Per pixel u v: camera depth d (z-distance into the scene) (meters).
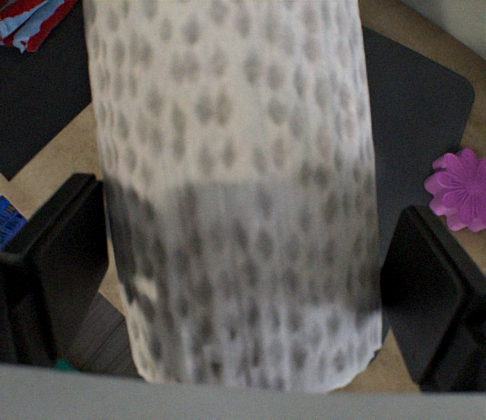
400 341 0.096
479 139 0.378
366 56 0.395
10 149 0.349
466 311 0.073
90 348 1.006
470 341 0.070
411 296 0.093
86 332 1.017
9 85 0.368
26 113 0.360
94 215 0.096
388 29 0.411
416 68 0.395
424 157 0.366
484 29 0.387
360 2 0.420
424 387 0.084
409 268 0.096
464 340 0.072
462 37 0.414
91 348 1.006
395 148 0.366
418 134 0.372
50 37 0.386
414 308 0.091
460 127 0.378
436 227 0.092
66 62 0.378
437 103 0.384
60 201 0.083
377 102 0.380
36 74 0.373
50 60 0.378
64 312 0.081
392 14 0.418
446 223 0.350
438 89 0.389
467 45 0.417
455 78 0.395
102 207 0.102
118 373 0.992
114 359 1.002
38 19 0.372
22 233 0.071
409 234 0.098
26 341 0.068
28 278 0.068
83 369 0.989
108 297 0.318
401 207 0.350
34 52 0.380
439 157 0.367
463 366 0.071
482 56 0.414
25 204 0.336
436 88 0.389
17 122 0.357
